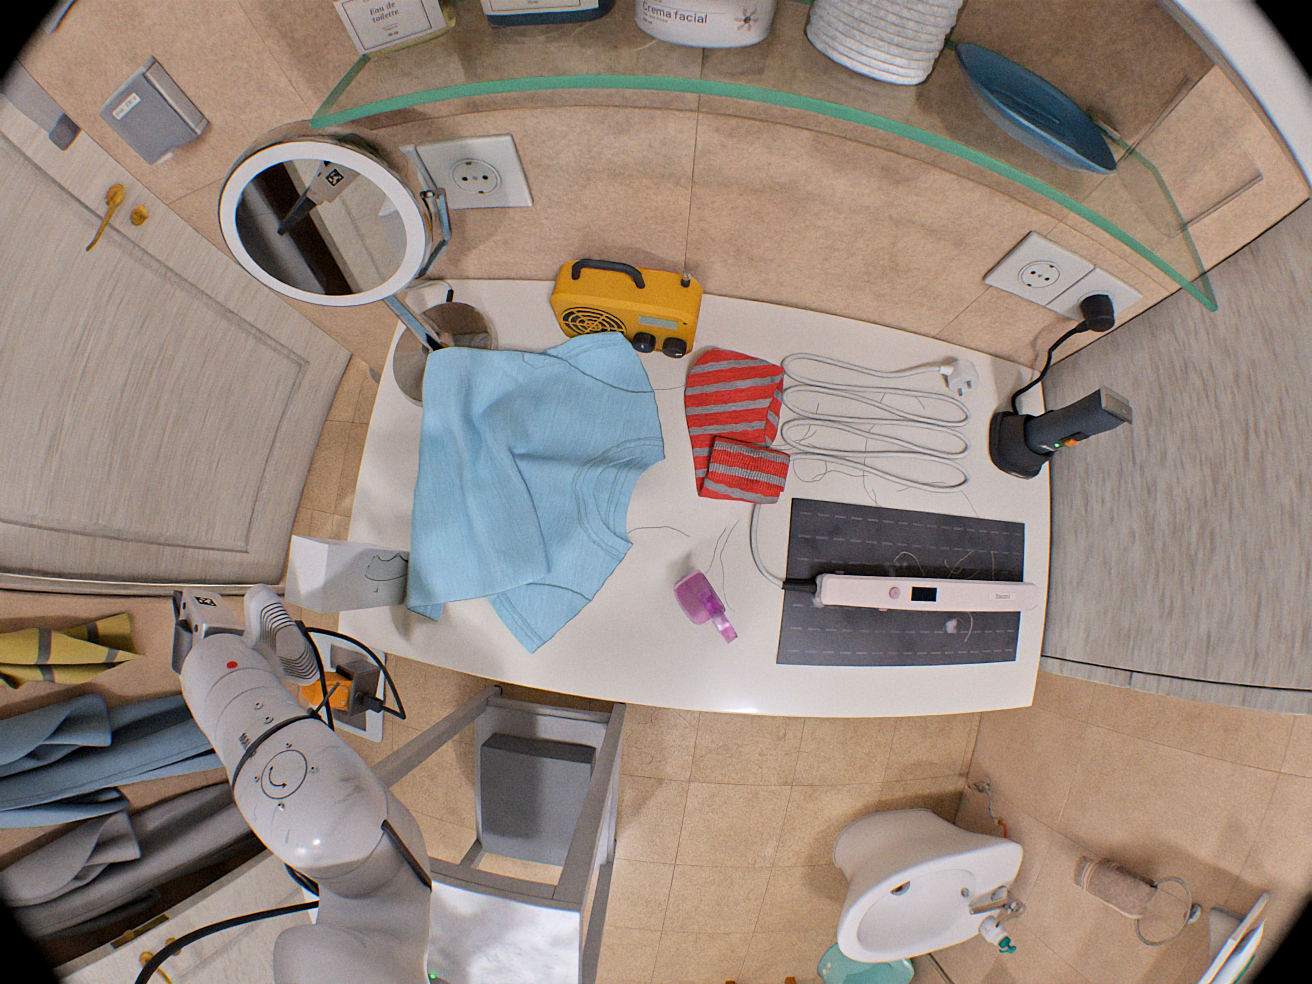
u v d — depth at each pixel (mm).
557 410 448
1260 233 102
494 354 452
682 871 1101
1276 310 109
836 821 1122
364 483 449
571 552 429
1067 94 138
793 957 1028
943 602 396
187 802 578
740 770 1156
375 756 1149
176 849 428
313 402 1224
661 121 262
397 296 348
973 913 660
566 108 254
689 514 444
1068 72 123
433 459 433
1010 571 430
